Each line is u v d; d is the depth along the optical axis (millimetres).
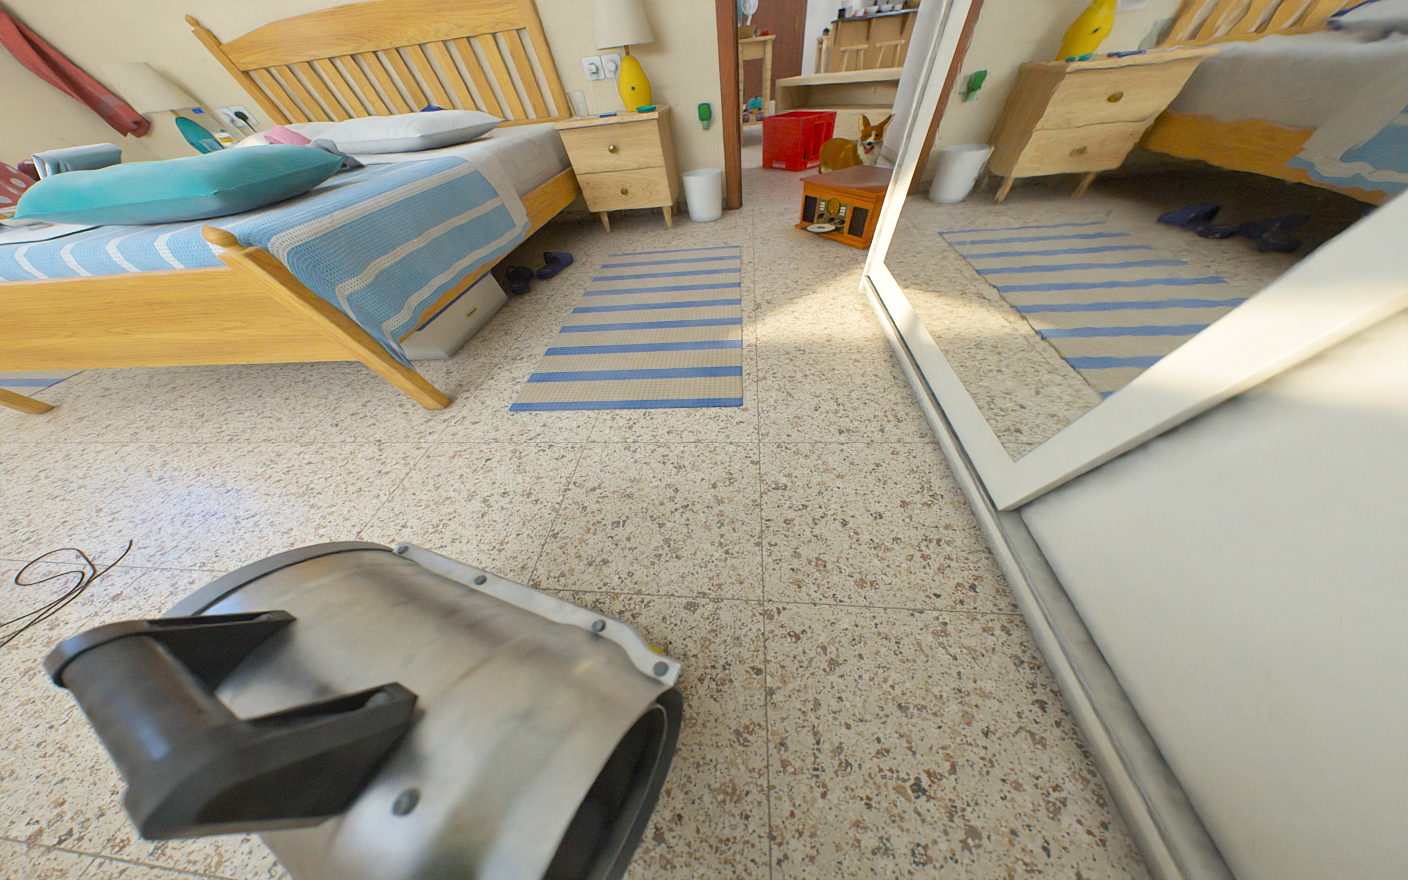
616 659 318
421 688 269
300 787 201
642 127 1560
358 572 406
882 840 402
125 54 1689
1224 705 324
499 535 721
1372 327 245
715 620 576
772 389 957
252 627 311
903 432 812
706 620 577
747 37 2918
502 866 196
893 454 772
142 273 687
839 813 419
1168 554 367
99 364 948
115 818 475
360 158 1368
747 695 504
